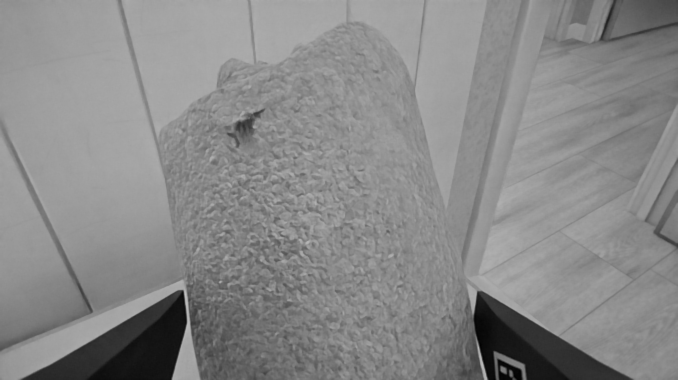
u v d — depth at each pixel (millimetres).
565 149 1870
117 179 379
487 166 683
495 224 1492
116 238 406
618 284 1294
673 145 1357
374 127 107
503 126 643
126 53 334
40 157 337
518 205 1573
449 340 108
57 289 399
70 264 398
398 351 101
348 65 107
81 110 336
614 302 1242
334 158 103
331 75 105
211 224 109
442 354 106
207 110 109
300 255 100
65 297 408
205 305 112
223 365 110
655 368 1086
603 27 2887
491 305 114
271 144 103
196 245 114
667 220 1408
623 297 1256
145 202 404
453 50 523
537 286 1283
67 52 313
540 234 1456
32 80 310
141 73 347
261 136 104
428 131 572
